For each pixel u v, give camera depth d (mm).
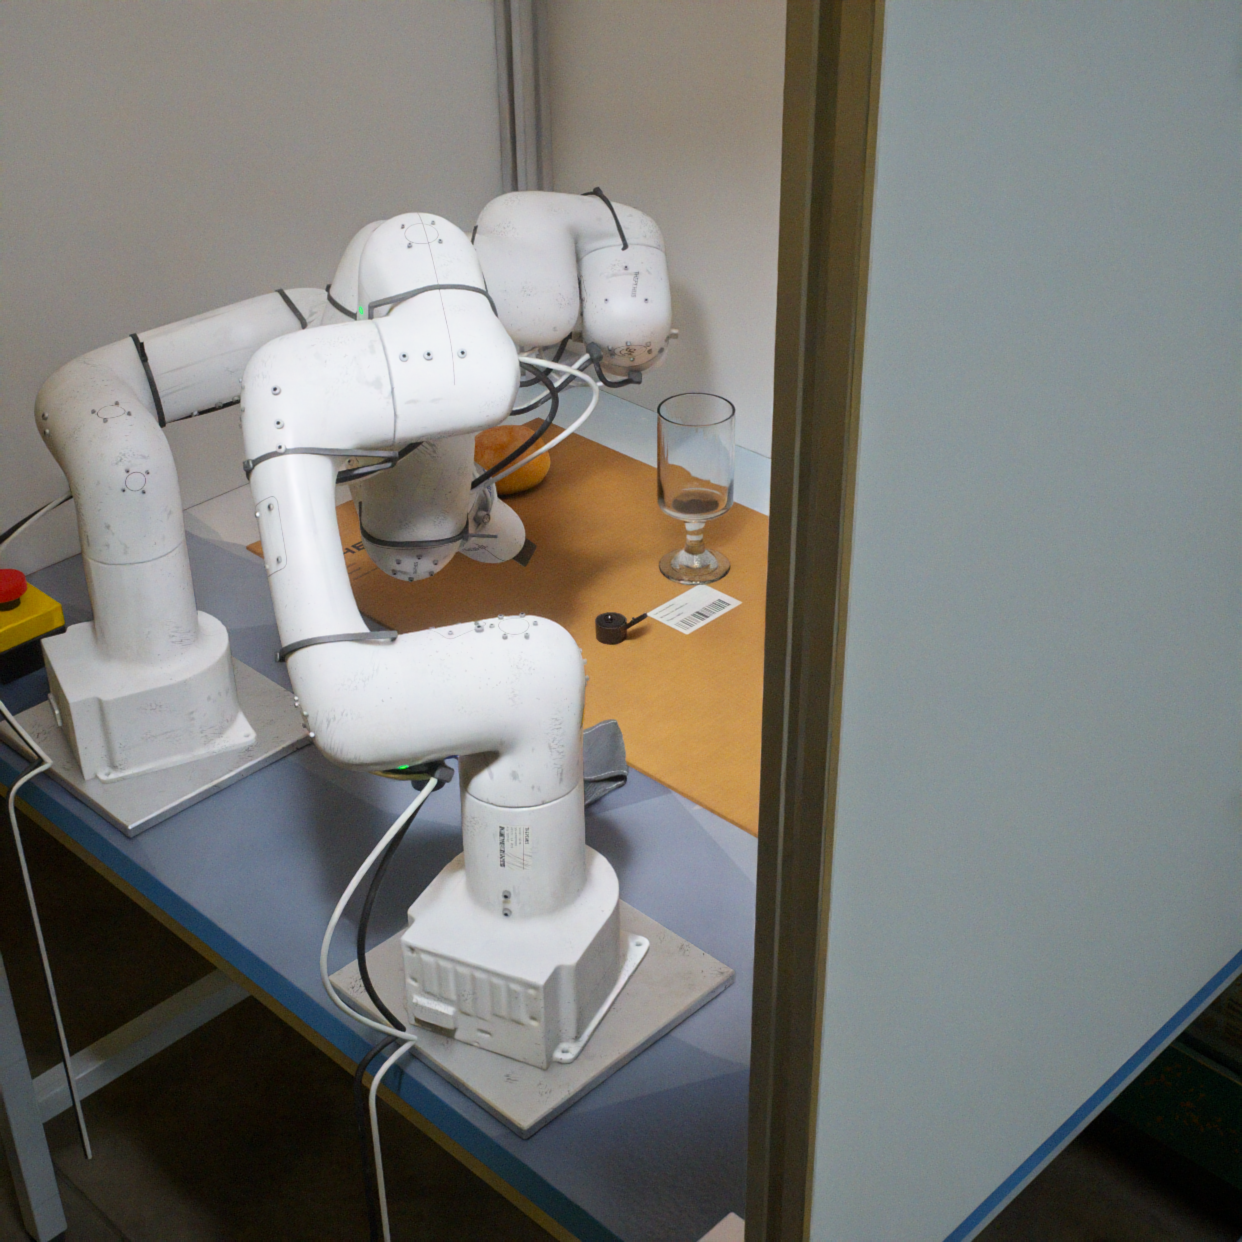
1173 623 1030
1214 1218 2121
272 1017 2410
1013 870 996
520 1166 1180
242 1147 2226
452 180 2003
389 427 1163
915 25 665
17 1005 2435
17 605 1644
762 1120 970
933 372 758
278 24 1775
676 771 1512
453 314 1174
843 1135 963
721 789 1491
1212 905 1251
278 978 1329
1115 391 879
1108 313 846
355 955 1338
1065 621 931
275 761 1538
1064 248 797
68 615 1735
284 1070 2331
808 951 887
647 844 1440
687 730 1561
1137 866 1125
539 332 1526
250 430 1144
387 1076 1265
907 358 740
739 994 1300
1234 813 1216
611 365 1639
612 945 1259
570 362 2122
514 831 1187
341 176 1894
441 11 1910
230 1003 2158
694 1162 1173
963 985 1004
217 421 1894
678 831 1453
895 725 843
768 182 1838
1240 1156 2007
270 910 1381
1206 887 1229
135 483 1407
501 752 1164
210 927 1379
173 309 1807
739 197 1873
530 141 2009
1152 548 974
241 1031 2390
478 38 1958
